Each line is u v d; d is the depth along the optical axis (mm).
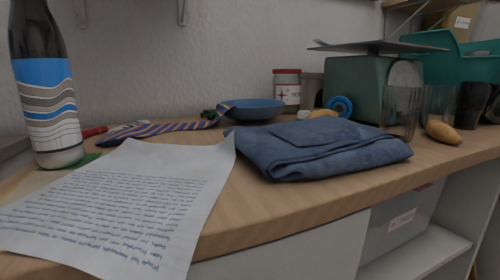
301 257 236
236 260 204
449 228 571
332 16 791
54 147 289
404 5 800
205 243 184
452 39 561
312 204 219
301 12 744
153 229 182
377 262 491
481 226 506
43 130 279
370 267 479
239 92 739
